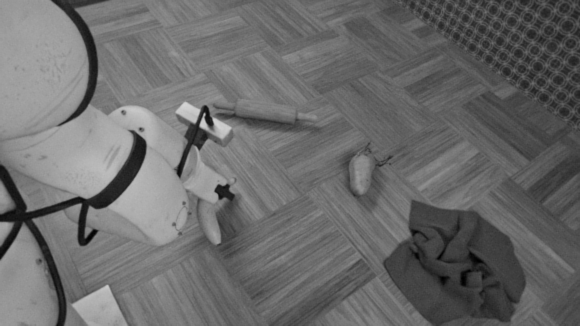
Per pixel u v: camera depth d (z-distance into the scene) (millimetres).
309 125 973
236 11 1227
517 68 1128
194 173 599
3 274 364
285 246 772
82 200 374
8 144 314
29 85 226
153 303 680
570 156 1014
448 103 1083
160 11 1182
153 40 1098
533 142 1029
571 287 791
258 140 925
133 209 393
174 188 442
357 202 853
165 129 501
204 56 1082
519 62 1117
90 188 366
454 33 1239
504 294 734
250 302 700
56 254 711
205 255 742
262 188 847
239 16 1213
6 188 405
